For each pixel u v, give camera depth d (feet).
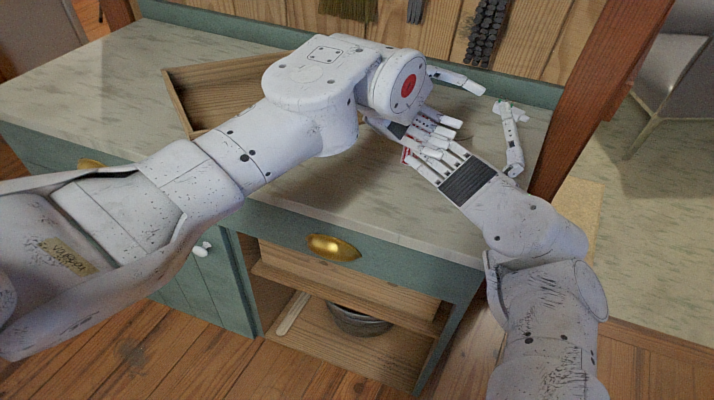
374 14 3.133
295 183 2.541
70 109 2.948
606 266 5.755
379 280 3.155
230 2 3.598
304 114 1.411
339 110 1.441
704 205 6.651
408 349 4.524
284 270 3.583
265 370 4.599
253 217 2.776
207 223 1.358
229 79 3.220
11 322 0.976
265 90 1.400
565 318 1.417
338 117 1.461
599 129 7.928
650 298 5.436
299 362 4.675
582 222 6.267
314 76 1.407
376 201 2.467
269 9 3.513
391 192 2.523
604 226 6.256
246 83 3.228
